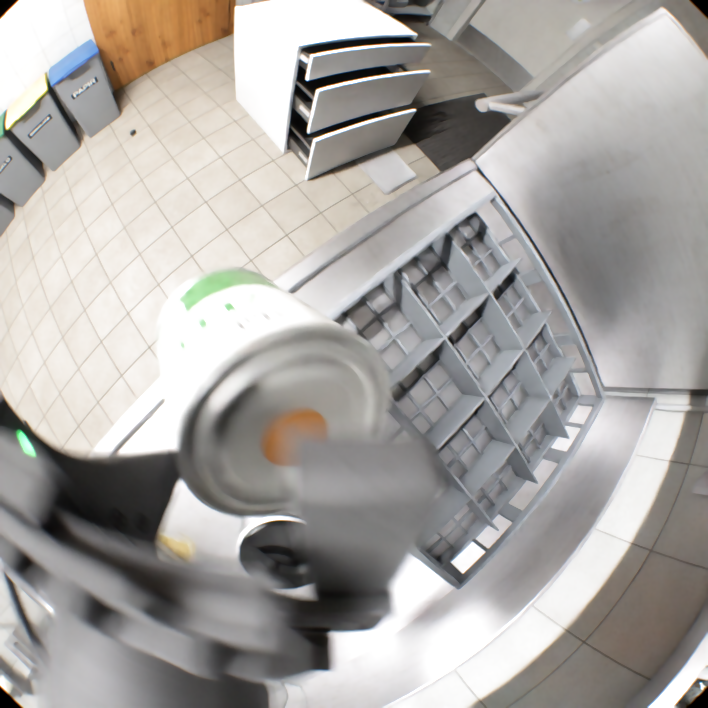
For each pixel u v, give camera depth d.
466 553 0.514
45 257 0.965
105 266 1.086
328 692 0.356
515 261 0.493
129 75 0.978
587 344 0.645
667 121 0.145
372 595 0.059
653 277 0.354
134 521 0.086
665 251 0.300
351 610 0.054
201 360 0.105
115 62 0.771
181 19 0.793
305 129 1.291
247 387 0.109
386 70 1.035
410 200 0.496
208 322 0.124
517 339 0.474
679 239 0.258
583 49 0.904
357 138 1.193
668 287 0.330
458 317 0.464
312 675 0.416
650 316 0.403
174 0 0.578
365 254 0.483
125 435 0.367
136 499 0.091
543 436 0.569
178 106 1.165
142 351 1.135
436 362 0.492
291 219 1.322
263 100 1.068
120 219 1.105
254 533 0.284
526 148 0.423
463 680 0.285
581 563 0.364
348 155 1.322
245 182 1.271
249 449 0.121
